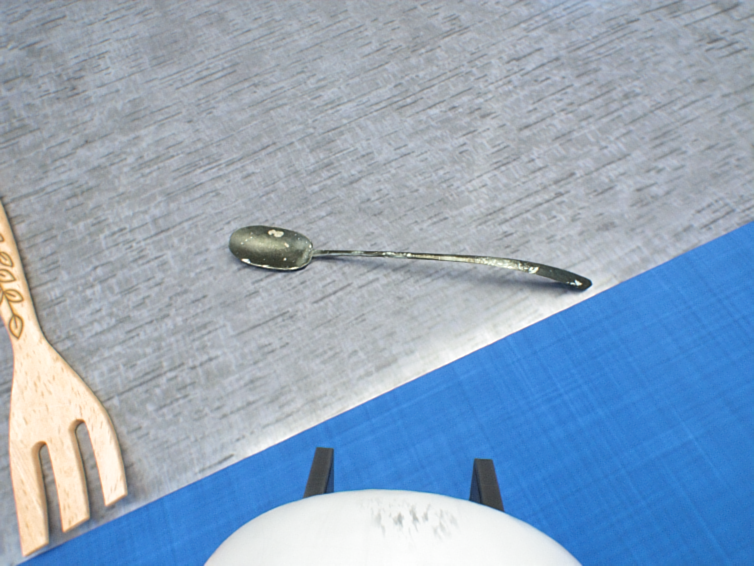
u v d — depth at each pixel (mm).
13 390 283
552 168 329
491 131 346
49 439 271
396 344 286
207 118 371
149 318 305
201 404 280
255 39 403
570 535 240
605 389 268
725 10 378
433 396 273
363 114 361
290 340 292
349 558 70
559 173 327
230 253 320
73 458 264
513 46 379
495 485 106
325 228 323
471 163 336
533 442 259
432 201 325
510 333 284
